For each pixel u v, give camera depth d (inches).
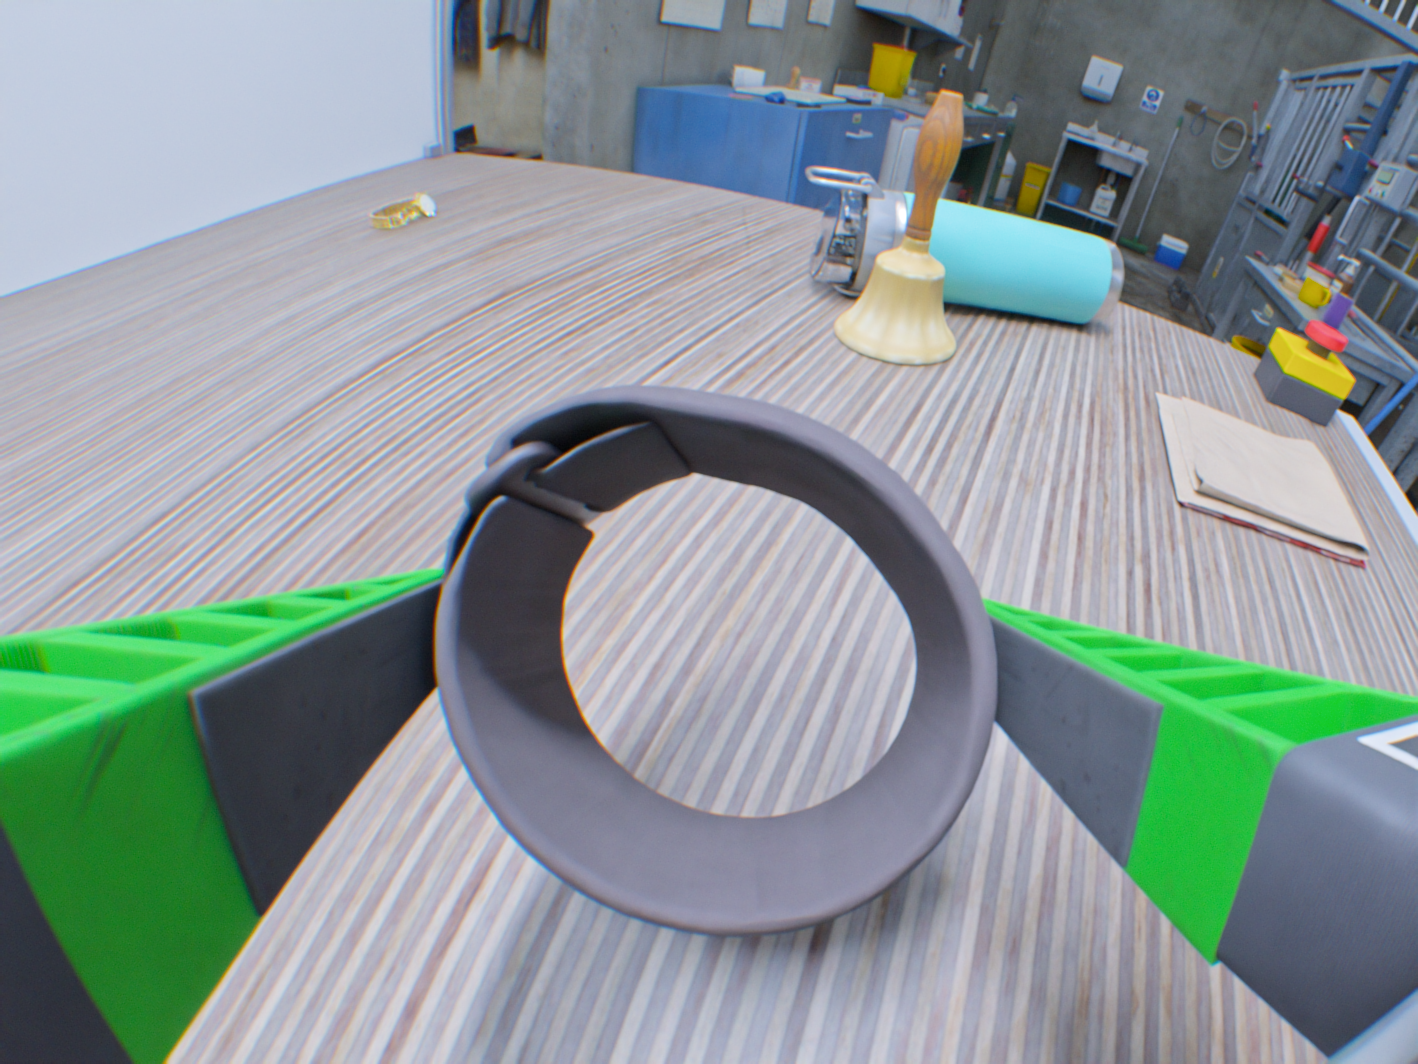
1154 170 201.17
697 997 4.29
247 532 4.74
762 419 3.28
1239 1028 5.56
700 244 16.40
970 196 138.02
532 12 56.90
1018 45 174.02
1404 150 74.41
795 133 46.48
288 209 11.22
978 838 6.50
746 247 17.12
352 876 3.35
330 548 5.39
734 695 6.73
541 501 3.27
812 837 4.24
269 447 5.73
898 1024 4.76
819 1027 4.50
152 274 6.46
